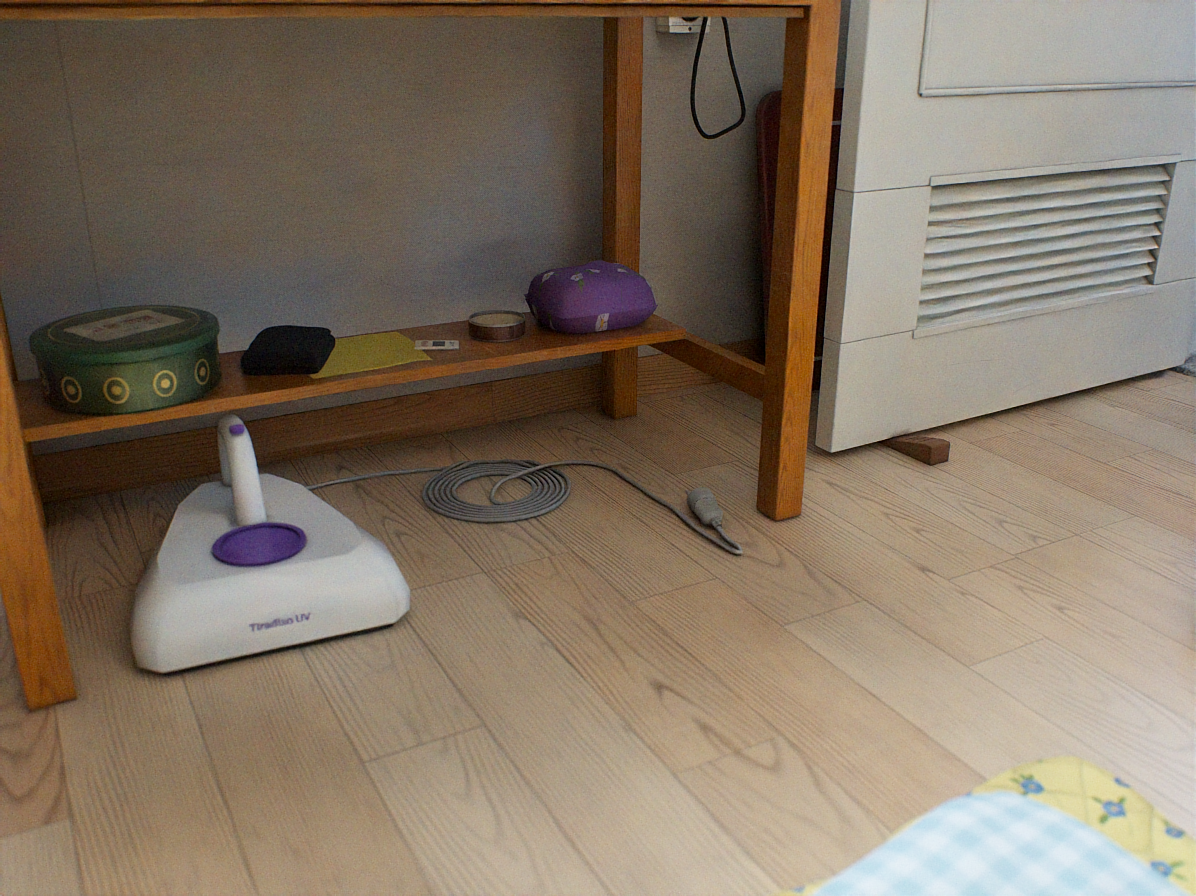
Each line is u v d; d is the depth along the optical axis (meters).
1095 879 0.691
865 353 1.503
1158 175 1.732
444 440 1.610
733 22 1.667
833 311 1.474
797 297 1.258
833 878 0.769
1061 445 1.604
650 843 0.836
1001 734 0.963
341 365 1.318
